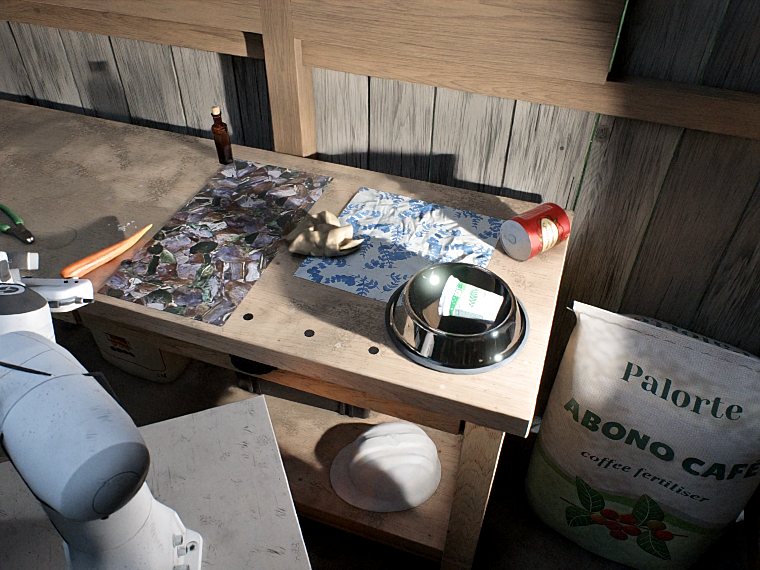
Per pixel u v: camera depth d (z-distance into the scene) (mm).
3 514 931
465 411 1014
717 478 1300
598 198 1455
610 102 1256
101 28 1547
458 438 1697
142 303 1154
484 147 1470
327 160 1641
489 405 995
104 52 1656
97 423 600
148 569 781
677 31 1180
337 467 1611
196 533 905
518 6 1171
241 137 1688
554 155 1426
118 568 767
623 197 1433
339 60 1393
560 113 1359
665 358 1315
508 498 1836
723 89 1213
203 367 1869
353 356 1068
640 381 1308
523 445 1972
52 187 1437
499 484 1869
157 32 1501
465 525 1330
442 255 1269
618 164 1387
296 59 1395
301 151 1549
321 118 1565
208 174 1486
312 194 1427
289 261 1252
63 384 631
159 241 1292
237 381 1832
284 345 1084
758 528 1577
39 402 610
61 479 569
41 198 1403
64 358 674
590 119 1346
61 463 573
